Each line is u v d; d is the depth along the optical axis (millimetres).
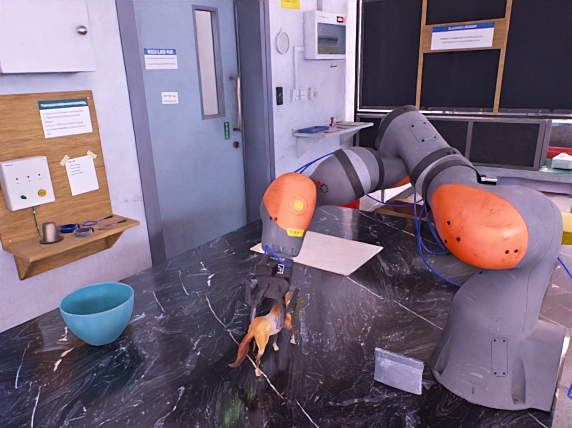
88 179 1883
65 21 1585
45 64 1554
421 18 3119
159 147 2404
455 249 873
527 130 2915
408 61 3252
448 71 3115
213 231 2859
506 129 2986
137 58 1991
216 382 1018
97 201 1934
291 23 2855
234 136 2871
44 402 976
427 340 1148
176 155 2508
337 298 1371
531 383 909
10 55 1463
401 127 1135
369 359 1080
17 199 1626
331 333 1191
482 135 3085
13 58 1471
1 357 1139
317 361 1079
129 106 2002
